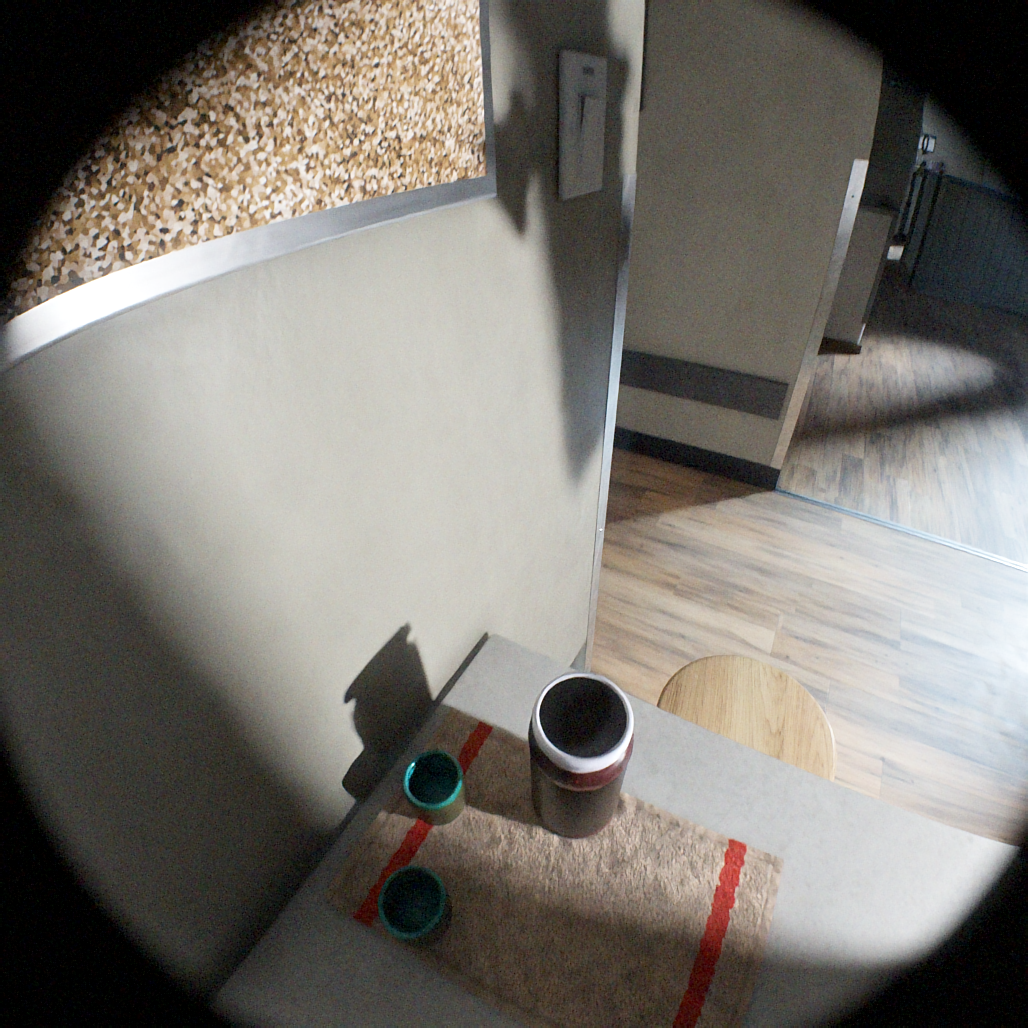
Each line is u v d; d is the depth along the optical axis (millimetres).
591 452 721
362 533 342
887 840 391
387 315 301
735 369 1797
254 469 253
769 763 453
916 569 1643
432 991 326
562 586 794
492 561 538
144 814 242
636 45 462
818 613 1515
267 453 257
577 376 591
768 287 1586
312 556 307
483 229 355
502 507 520
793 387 1729
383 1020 309
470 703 508
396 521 371
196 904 289
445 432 392
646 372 1957
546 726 333
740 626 1488
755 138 1357
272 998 313
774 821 413
